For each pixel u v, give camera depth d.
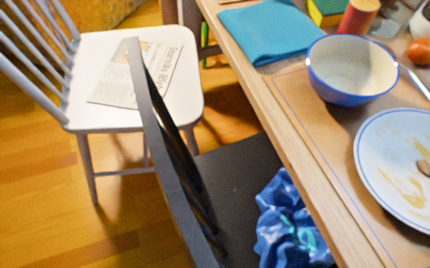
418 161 0.438
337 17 0.607
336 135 0.474
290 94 0.517
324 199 0.421
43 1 1.273
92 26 1.545
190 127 0.862
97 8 1.526
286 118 0.495
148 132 0.374
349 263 0.377
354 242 0.391
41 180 1.231
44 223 1.139
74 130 0.827
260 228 0.657
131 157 1.298
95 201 1.169
